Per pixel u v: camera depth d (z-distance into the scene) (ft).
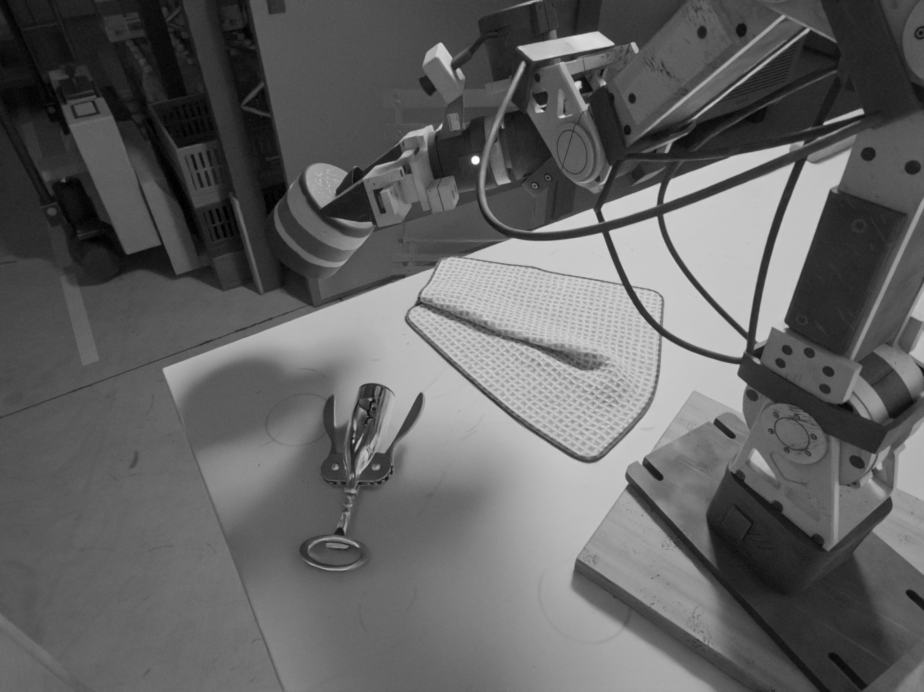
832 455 1.209
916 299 1.171
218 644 4.388
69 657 4.334
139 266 7.659
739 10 1.042
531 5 1.543
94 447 5.653
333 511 1.741
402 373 2.127
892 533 1.617
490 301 2.343
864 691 1.346
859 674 1.341
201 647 4.374
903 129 0.910
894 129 0.919
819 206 2.880
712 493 1.671
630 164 1.480
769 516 1.390
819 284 1.097
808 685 1.356
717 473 1.717
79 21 14.822
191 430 1.955
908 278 1.089
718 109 9.497
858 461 1.191
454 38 5.921
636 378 2.078
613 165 1.377
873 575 1.501
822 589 1.477
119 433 5.767
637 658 1.452
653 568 1.553
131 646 4.384
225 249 6.967
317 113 5.691
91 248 7.016
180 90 8.283
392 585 1.585
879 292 1.031
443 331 2.266
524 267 2.531
